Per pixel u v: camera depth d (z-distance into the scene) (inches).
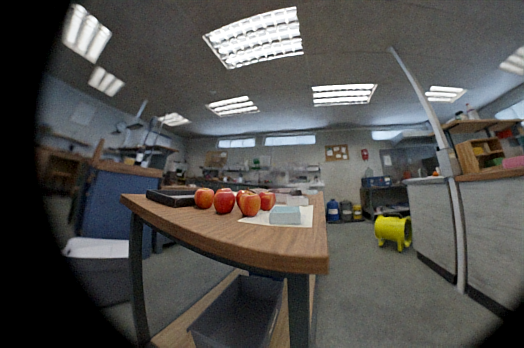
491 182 13.49
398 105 93.14
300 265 5.54
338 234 68.34
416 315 11.47
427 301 13.65
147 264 19.39
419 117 111.08
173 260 26.73
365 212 102.64
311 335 9.56
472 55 37.68
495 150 19.45
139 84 52.15
